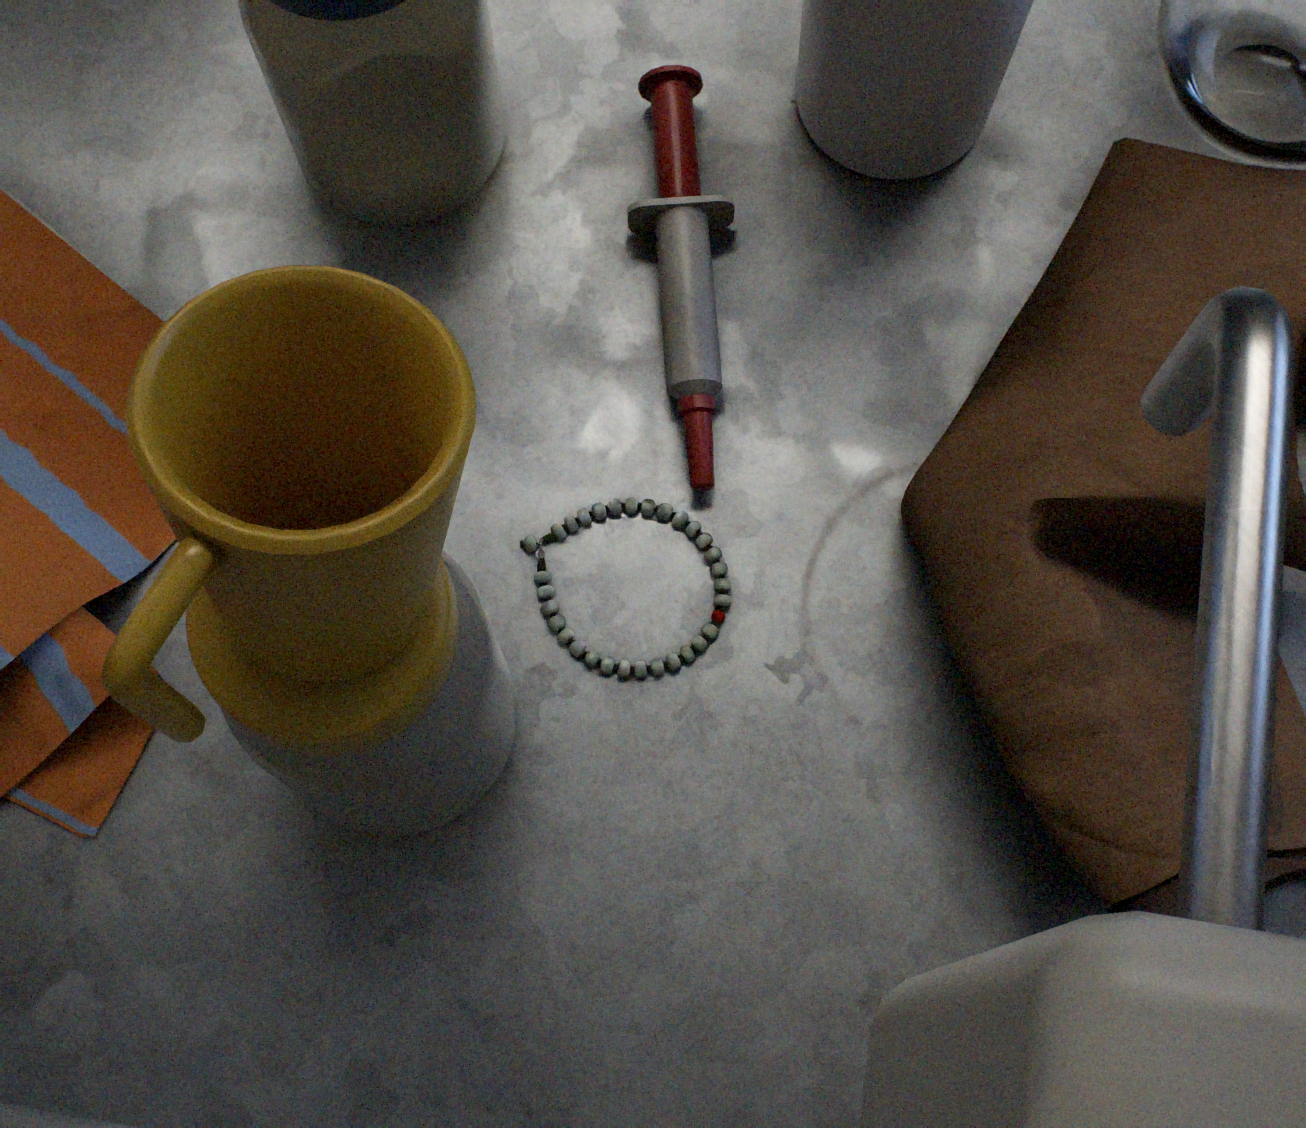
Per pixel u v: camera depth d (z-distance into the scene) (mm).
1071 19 559
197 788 485
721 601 496
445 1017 466
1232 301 238
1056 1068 125
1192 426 274
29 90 554
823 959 469
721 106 550
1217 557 223
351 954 471
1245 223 480
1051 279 508
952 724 489
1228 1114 121
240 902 475
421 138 548
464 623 499
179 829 482
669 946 471
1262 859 211
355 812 483
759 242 535
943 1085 164
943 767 485
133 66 556
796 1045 463
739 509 509
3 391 520
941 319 527
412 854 479
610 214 539
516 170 544
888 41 467
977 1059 149
